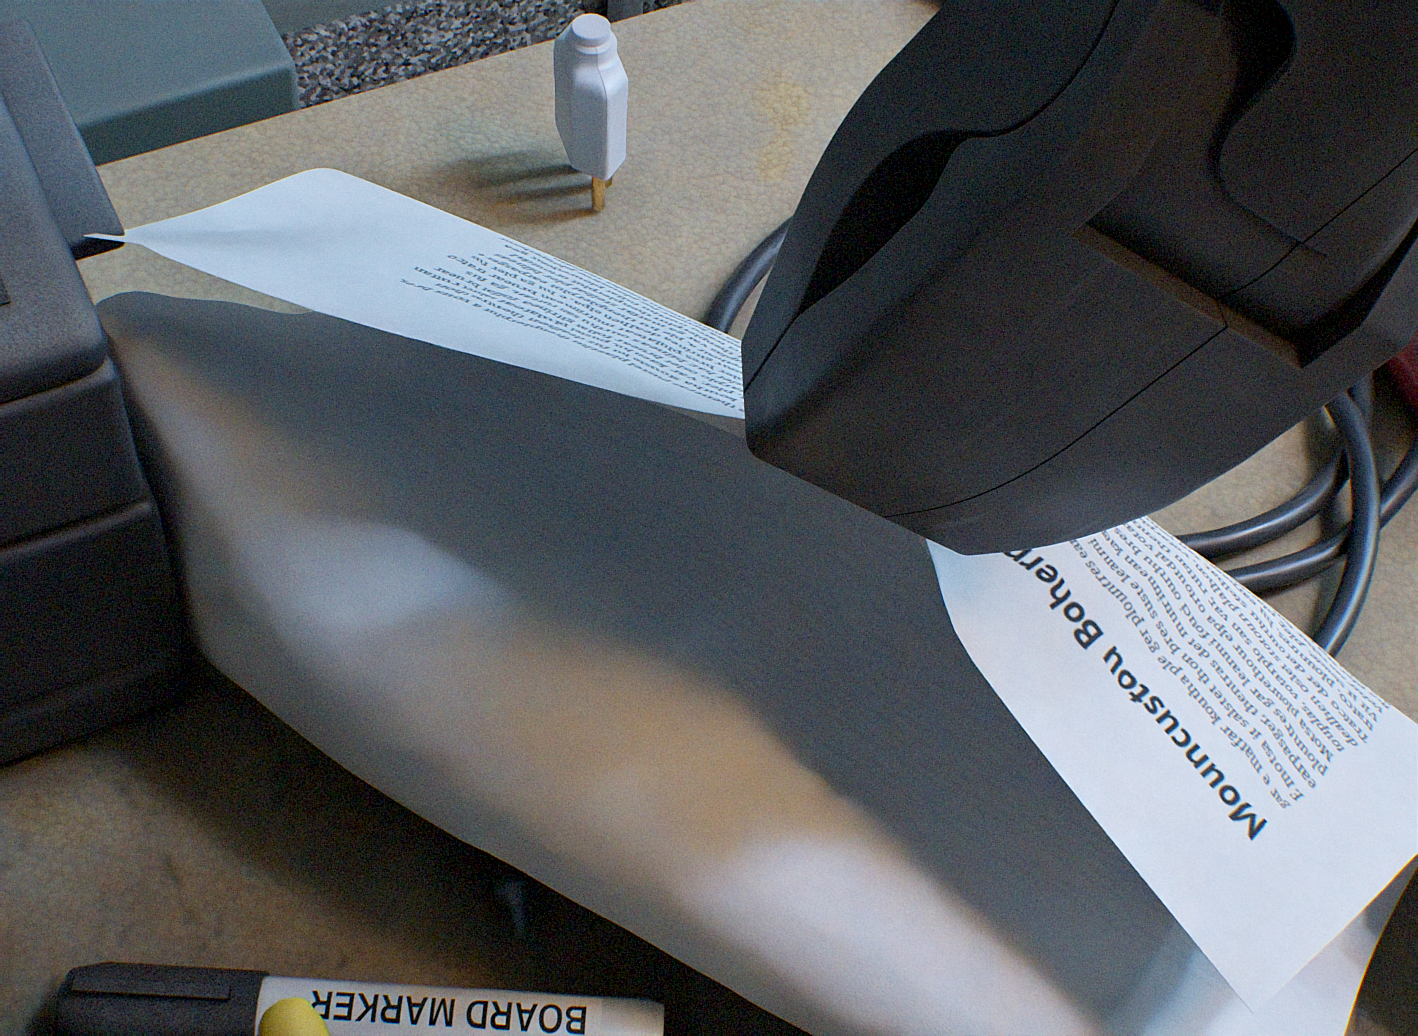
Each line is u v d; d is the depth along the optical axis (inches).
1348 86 14.44
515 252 22.39
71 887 21.26
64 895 21.21
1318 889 18.51
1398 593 23.97
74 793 21.89
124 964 20.09
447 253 21.73
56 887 21.26
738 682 20.67
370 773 20.30
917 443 16.78
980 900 19.33
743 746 19.83
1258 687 19.46
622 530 22.42
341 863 21.53
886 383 16.18
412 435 21.63
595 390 24.00
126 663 21.26
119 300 20.69
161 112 36.30
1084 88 14.66
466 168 27.43
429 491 20.74
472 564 20.18
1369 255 15.57
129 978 19.86
